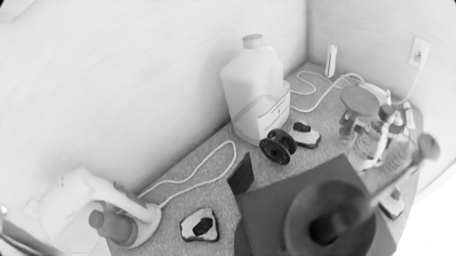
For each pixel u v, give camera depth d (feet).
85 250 1.204
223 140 1.672
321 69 2.204
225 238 1.050
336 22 1.668
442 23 0.479
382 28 1.214
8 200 0.449
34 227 0.672
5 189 0.430
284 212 0.687
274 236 0.624
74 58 0.668
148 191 1.413
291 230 0.561
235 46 1.453
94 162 1.038
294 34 1.949
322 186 0.622
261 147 1.351
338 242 0.516
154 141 1.363
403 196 0.836
